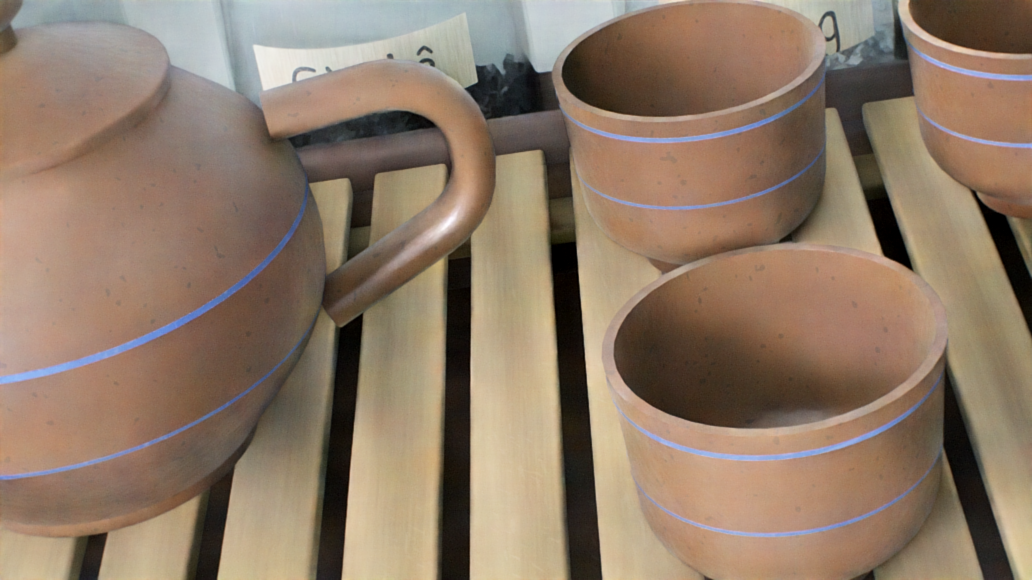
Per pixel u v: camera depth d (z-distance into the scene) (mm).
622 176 460
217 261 403
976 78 454
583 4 688
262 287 412
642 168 456
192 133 416
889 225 556
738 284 399
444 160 553
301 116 429
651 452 365
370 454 444
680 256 468
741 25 492
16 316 389
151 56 422
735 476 355
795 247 396
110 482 411
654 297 392
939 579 383
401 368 470
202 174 410
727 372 405
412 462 440
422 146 551
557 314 546
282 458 448
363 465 442
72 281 391
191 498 439
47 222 395
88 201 398
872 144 530
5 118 400
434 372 467
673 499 367
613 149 457
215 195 409
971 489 460
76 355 391
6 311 389
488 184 444
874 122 532
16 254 392
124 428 400
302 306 425
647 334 392
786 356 405
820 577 367
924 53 464
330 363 478
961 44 499
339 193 544
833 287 396
